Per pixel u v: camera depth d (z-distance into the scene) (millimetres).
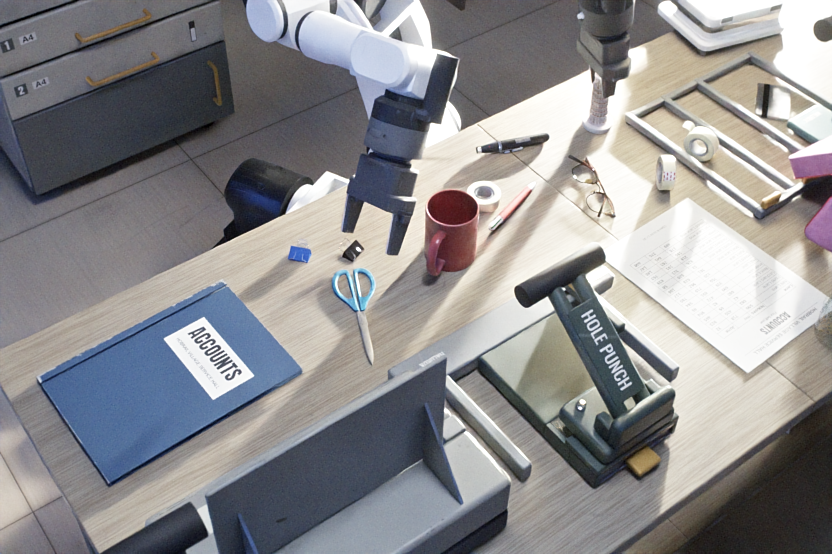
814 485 2273
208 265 1652
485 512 1267
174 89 2853
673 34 2084
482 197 1761
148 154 3008
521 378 1465
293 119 3118
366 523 1219
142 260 2724
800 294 1610
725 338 1550
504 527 1332
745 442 1430
